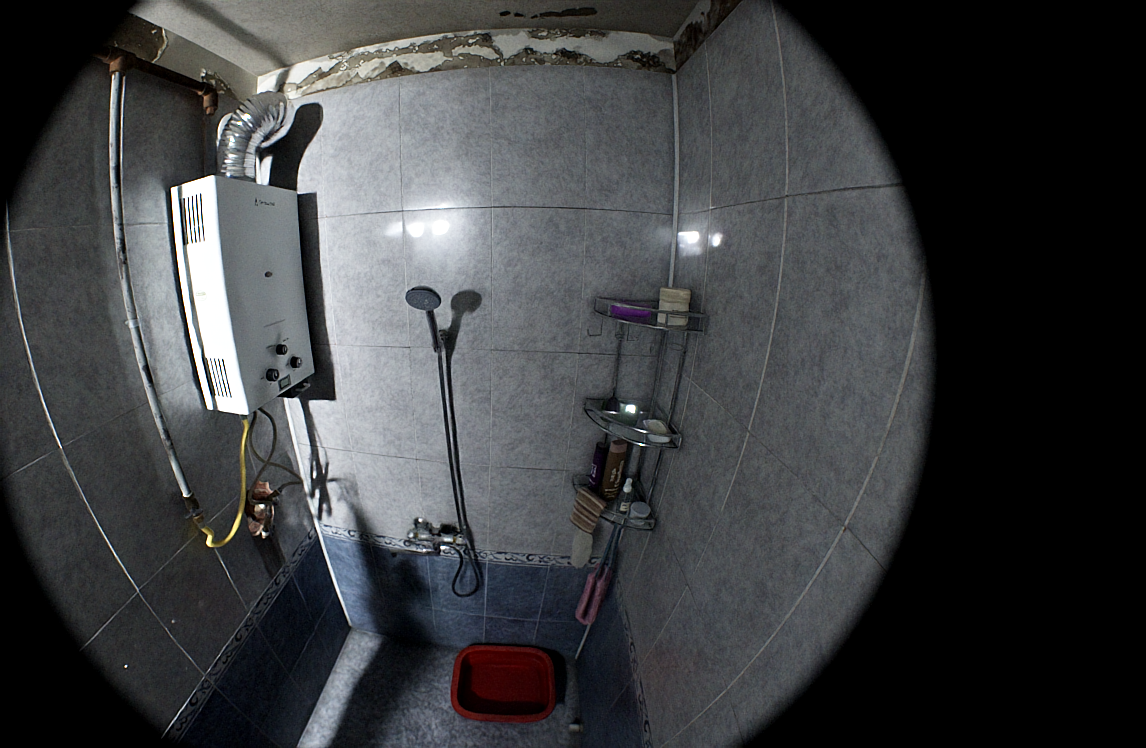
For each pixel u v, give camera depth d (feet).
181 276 2.273
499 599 4.345
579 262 2.871
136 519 1.874
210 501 2.640
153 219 1.991
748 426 1.633
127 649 1.515
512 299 3.068
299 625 3.792
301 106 2.787
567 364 3.168
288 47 2.352
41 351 1.269
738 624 1.343
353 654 4.784
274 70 2.700
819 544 0.960
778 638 1.019
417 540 4.195
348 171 2.934
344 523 4.328
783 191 1.269
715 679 1.359
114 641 1.437
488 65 2.477
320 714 3.703
